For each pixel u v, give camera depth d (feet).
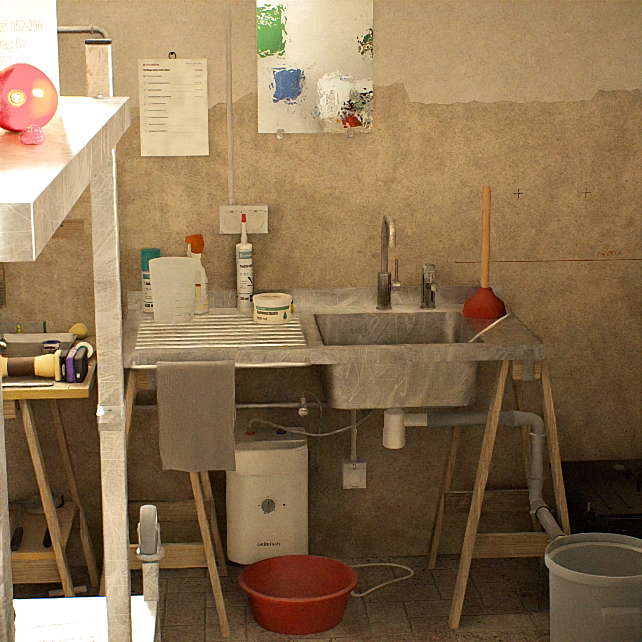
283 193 14.775
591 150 14.928
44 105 3.794
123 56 14.363
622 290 15.277
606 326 15.349
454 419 14.123
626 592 12.009
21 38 4.692
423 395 13.409
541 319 15.276
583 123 14.861
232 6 14.341
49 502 13.030
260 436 14.928
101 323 5.628
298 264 14.946
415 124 14.728
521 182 14.943
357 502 15.556
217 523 15.069
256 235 14.846
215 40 14.399
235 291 14.855
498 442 15.534
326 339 14.602
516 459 15.592
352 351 13.055
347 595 13.903
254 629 13.885
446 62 14.624
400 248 14.993
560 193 15.000
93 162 3.742
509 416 14.172
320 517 15.560
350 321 14.605
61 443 14.561
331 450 15.407
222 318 14.308
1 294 14.589
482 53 14.633
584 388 15.479
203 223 14.777
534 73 14.717
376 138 14.728
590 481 14.581
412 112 14.699
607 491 14.330
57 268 14.760
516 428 15.516
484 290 14.417
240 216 14.616
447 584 14.957
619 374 15.475
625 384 15.505
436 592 14.753
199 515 13.443
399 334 14.664
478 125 14.781
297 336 13.555
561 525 13.781
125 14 14.277
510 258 15.107
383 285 14.696
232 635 13.754
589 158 14.944
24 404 12.817
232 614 14.231
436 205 14.925
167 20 14.321
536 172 14.932
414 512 15.632
